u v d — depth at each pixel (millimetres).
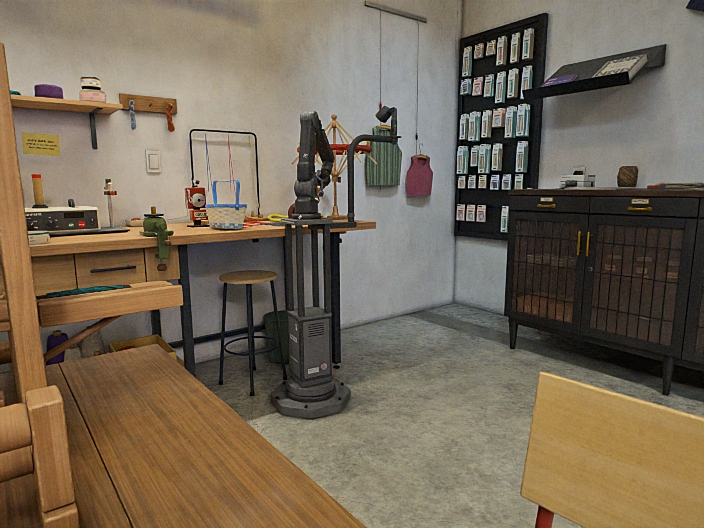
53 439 397
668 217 2302
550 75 3379
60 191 2351
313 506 490
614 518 549
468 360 2911
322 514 478
